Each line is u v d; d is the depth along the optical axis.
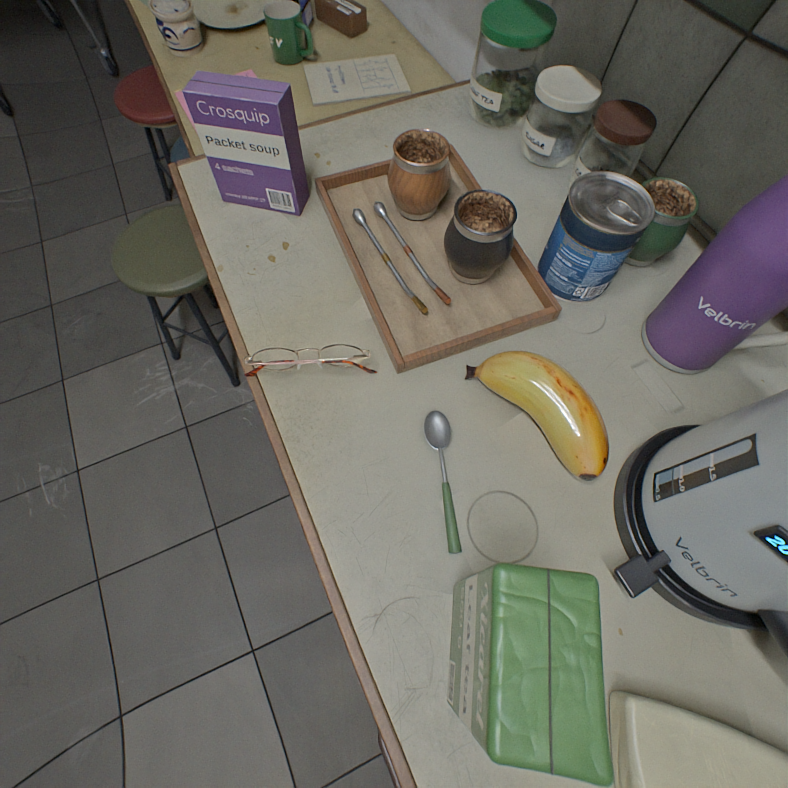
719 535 0.326
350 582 0.408
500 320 0.528
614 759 0.345
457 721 0.363
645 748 0.327
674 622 0.394
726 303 0.405
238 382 1.487
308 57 1.032
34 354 1.550
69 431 1.427
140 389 1.493
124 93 1.434
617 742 0.344
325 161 0.652
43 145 2.027
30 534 1.288
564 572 0.256
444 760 0.351
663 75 0.570
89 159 1.991
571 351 0.515
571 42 0.673
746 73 0.501
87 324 1.605
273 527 1.304
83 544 1.278
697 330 0.445
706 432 0.362
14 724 1.108
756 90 0.497
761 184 0.516
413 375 0.501
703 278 0.416
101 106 2.156
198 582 1.239
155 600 1.217
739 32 0.502
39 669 1.147
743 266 0.375
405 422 0.476
